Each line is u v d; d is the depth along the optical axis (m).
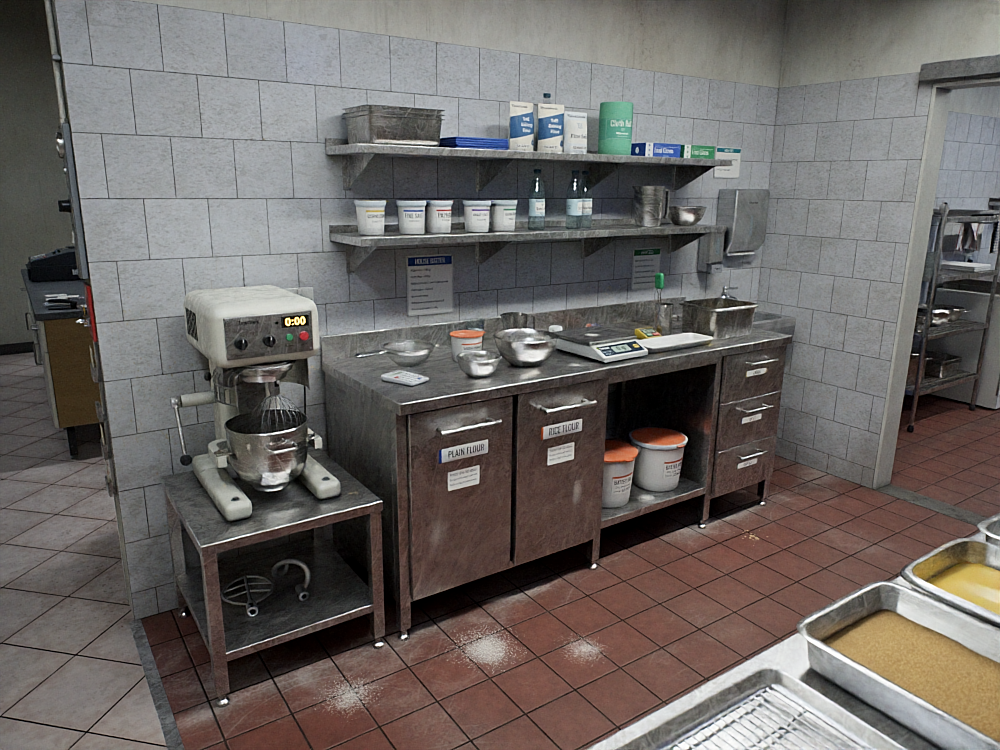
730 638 2.628
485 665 2.464
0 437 4.565
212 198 2.533
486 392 2.515
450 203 2.818
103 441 2.538
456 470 2.529
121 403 2.506
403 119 2.578
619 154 3.241
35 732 2.141
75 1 2.195
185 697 2.294
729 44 3.807
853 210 3.831
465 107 3.011
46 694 2.300
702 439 3.414
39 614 2.720
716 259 3.964
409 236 2.664
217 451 2.345
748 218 3.988
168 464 2.639
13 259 6.574
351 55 2.699
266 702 2.276
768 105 4.079
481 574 2.697
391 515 2.505
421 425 2.408
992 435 4.834
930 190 3.592
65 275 5.180
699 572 3.074
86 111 2.269
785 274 4.215
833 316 4.003
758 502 3.732
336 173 2.762
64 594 2.853
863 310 3.857
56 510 3.573
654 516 3.589
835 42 3.795
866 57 3.674
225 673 2.233
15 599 2.815
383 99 2.805
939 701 0.967
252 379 2.288
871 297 3.812
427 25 2.845
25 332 6.745
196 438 2.676
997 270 5.116
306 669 2.433
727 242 3.986
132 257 2.429
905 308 3.700
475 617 2.736
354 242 2.604
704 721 0.960
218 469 2.507
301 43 2.590
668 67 3.601
